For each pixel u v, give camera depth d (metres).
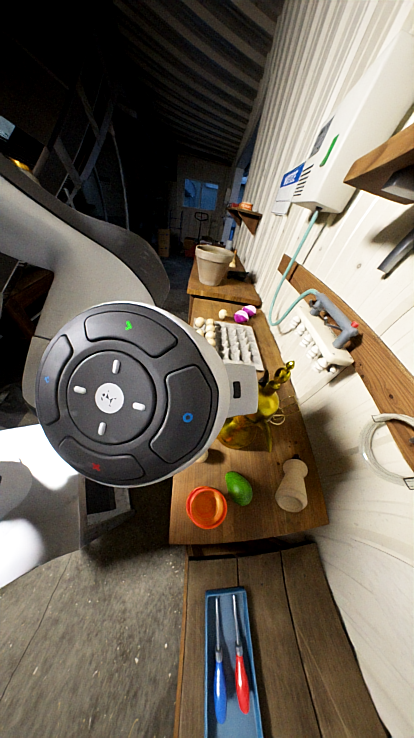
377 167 0.182
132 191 3.239
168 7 1.241
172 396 0.050
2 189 0.062
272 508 0.363
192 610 0.261
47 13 0.961
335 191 0.336
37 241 0.075
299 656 0.255
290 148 0.684
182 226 4.394
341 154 0.296
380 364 0.280
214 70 1.420
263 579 0.306
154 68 1.598
